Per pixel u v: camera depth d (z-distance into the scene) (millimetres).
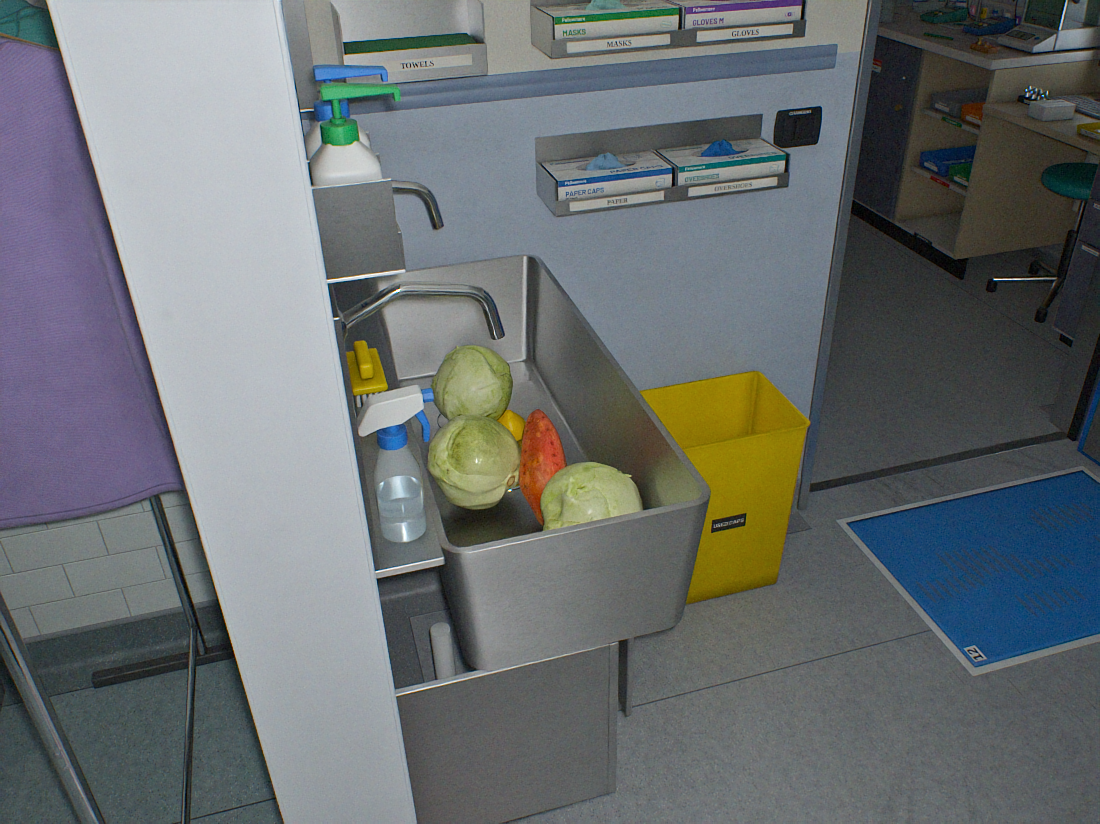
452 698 1312
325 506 967
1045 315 3616
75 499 1439
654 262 2145
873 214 4504
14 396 1326
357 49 1649
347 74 976
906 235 4286
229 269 815
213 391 868
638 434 1468
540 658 1320
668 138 1994
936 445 2943
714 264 2193
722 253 2184
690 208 2101
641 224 2086
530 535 1184
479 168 1917
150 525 2119
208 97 741
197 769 1989
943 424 3043
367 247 945
